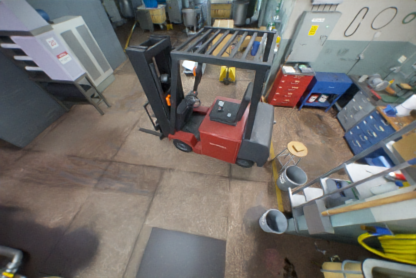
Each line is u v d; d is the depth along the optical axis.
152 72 1.859
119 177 2.708
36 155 3.082
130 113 3.869
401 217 0.762
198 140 2.766
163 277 1.827
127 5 9.287
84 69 3.906
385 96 2.619
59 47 2.726
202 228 2.152
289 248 1.974
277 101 3.665
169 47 2.096
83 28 3.758
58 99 3.789
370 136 2.522
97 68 4.284
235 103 2.368
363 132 2.658
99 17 4.675
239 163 2.701
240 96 4.213
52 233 2.165
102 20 4.791
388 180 1.253
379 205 0.870
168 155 2.988
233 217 2.232
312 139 3.145
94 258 1.966
